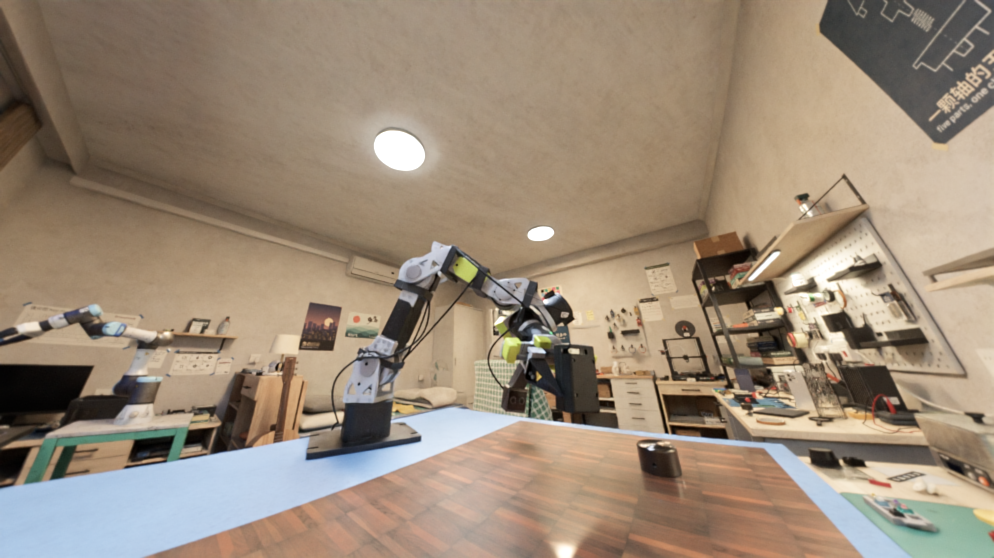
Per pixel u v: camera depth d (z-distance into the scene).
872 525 0.155
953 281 0.454
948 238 0.561
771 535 0.161
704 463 0.288
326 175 2.252
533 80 1.500
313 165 2.129
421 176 2.302
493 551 0.169
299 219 2.944
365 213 2.861
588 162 2.159
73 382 1.530
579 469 0.296
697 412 2.621
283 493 0.246
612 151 2.040
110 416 1.397
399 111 1.681
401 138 1.828
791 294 1.335
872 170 0.729
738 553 0.149
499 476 0.285
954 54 0.441
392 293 4.038
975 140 0.453
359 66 1.401
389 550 0.170
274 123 1.725
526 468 0.305
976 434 0.356
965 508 0.327
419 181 2.366
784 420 0.819
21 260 1.534
